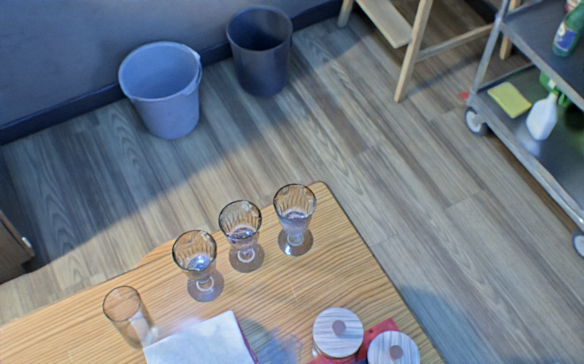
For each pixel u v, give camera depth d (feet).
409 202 6.981
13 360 3.611
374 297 3.816
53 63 6.946
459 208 6.935
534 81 7.102
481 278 6.466
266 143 7.447
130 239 6.738
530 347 6.060
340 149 7.393
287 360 3.602
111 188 7.103
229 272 3.914
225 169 7.241
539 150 6.563
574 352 6.031
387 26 7.180
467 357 6.009
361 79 8.009
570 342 6.086
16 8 6.218
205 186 7.112
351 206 6.956
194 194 7.053
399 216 6.881
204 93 7.890
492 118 6.801
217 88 7.936
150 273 3.912
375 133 7.523
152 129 7.372
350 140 7.466
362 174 7.194
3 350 3.644
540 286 6.413
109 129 7.576
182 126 7.336
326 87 7.936
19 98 7.080
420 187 7.091
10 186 6.574
